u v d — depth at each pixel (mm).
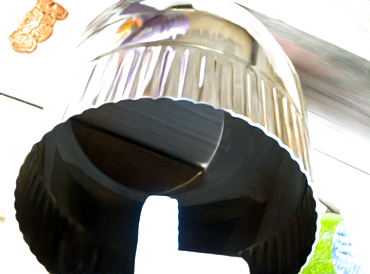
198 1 311
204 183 468
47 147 342
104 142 527
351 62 491
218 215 392
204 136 545
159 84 241
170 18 287
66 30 520
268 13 449
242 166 434
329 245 466
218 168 491
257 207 372
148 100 535
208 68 253
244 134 478
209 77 248
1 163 511
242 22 304
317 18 457
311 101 564
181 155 541
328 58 502
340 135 571
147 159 535
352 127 573
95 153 526
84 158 405
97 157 527
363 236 248
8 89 512
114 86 246
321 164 567
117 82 248
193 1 310
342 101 571
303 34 463
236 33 287
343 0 462
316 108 565
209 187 438
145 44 269
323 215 489
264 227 354
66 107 255
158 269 158
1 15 509
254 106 246
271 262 326
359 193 575
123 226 381
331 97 569
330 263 467
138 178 533
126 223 384
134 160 533
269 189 374
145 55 263
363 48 465
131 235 379
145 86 240
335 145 570
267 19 457
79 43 313
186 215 401
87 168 397
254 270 334
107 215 380
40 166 330
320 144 566
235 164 452
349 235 250
